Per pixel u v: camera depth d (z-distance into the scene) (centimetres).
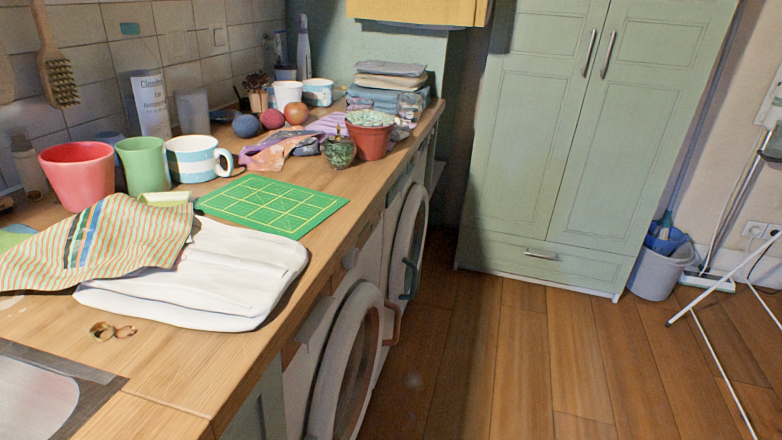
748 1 175.9
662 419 150.9
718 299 212.9
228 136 113.0
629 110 166.5
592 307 202.8
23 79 79.1
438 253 236.9
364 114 101.5
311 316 74.6
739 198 202.1
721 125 198.5
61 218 72.8
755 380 168.3
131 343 49.4
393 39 156.7
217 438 43.4
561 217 192.8
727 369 172.7
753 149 197.1
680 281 221.6
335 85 170.7
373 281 120.5
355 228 77.3
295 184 89.2
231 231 67.0
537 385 161.4
